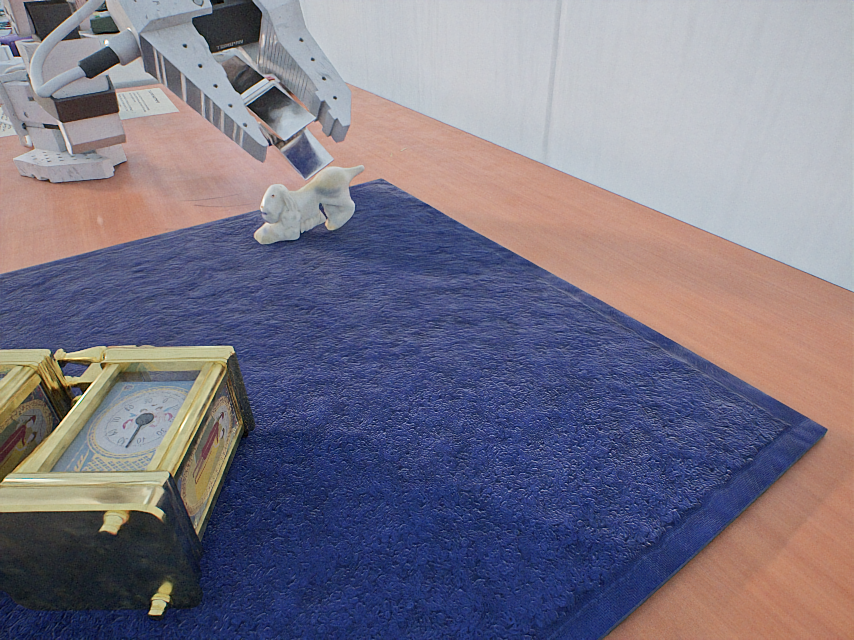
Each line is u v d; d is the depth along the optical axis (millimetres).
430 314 288
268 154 529
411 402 232
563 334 270
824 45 307
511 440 213
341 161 507
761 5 328
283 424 223
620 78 429
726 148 374
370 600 162
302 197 352
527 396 234
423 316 286
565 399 231
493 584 166
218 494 186
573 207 409
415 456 208
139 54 231
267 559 174
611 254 346
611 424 219
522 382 241
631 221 386
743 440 211
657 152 422
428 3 620
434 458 207
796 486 198
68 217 414
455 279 317
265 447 213
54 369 201
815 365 253
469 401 232
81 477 149
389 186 440
